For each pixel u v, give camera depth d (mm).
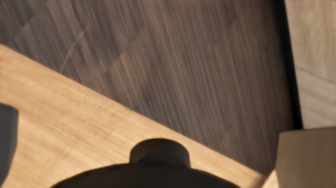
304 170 213
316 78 2674
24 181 1273
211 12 2376
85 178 135
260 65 2746
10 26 1759
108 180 132
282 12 2672
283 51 2836
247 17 2553
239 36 2559
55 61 1920
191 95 2467
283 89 2961
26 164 1290
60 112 1332
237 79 2656
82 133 1301
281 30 2750
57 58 1922
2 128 216
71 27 1918
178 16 2251
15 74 1395
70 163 1275
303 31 2526
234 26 2511
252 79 2739
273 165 3152
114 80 2132
